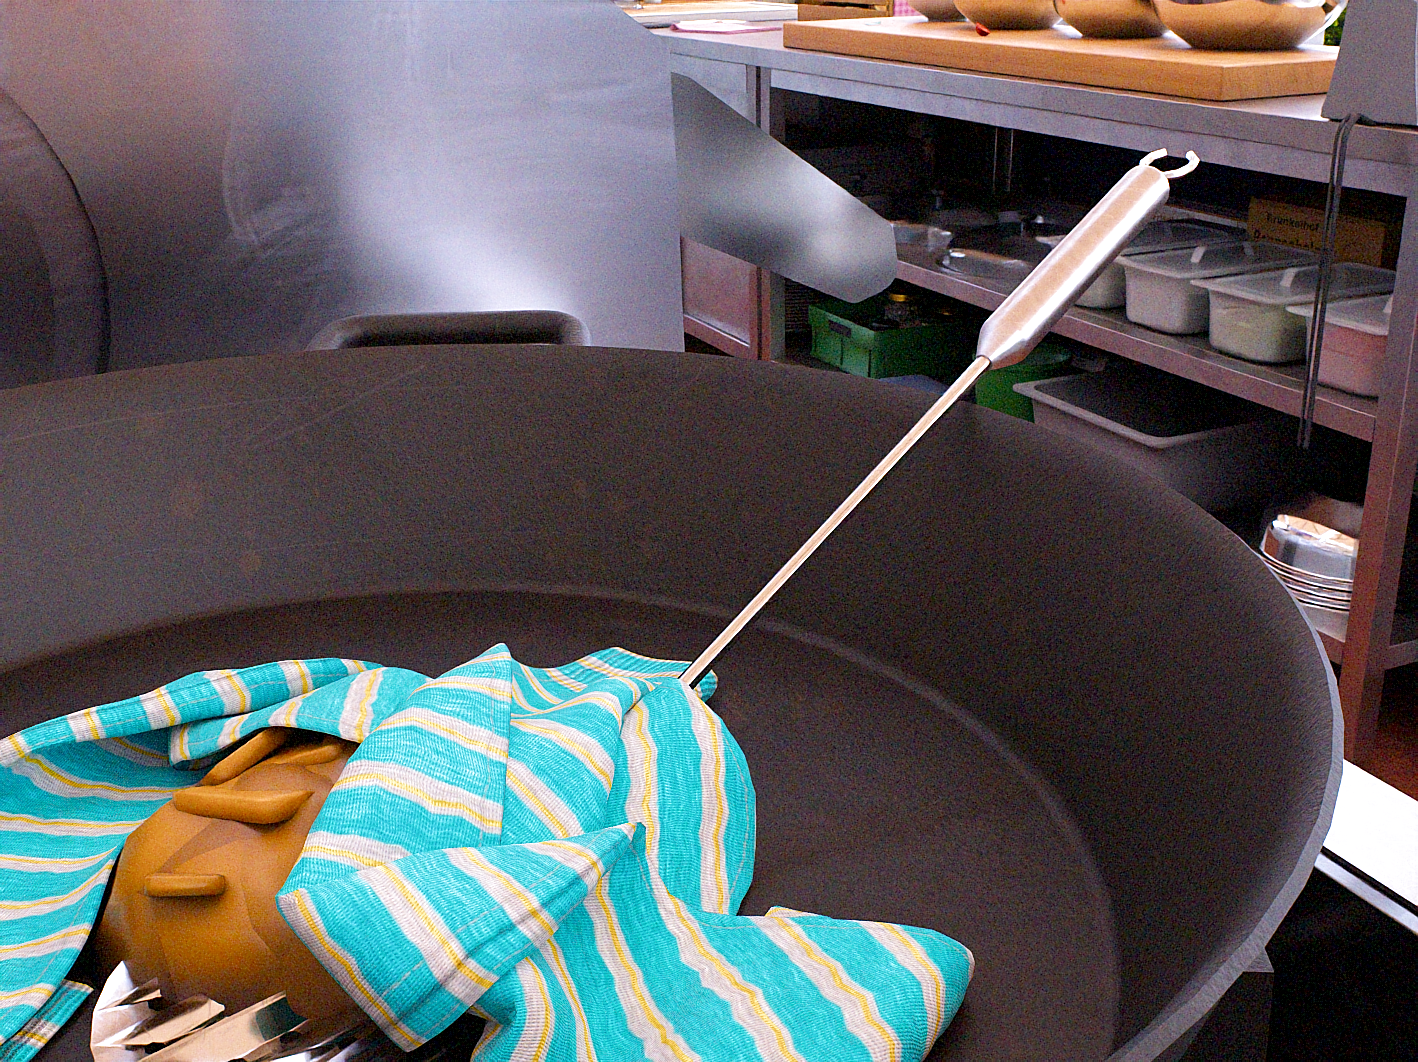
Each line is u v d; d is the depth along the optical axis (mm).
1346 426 2078
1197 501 2572
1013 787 426
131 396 534
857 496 450
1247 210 3125
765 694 479
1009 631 453
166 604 537
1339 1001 415
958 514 477
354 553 557
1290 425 2589
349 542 557
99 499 528
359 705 385
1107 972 350
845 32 3106
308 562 554
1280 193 3038
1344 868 414
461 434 559
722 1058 305
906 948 333
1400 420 1997
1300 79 2277
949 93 2751
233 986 337
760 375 532
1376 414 2042
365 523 557
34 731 408
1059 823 408
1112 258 523
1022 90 2564
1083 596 427
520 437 558
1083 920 369
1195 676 369
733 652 507
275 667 434
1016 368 2842
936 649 477
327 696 394
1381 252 2499
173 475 539
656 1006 334
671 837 375
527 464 558
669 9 4295
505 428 558
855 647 502
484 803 353
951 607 475
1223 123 2172
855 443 509
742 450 533
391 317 602
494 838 350
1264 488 2628
